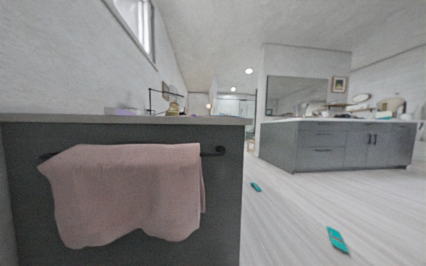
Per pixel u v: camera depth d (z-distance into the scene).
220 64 2.053
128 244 0.277
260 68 1.610
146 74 0.843
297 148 1.006
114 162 0.180
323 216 0.557
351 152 1.080
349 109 2.251
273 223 0.513
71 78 0.353
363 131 1.077
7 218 0.237
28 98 0.265
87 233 0.170
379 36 1.403
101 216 0.178
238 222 0.309
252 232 0.468
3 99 0.231
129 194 0.196
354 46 1.576
